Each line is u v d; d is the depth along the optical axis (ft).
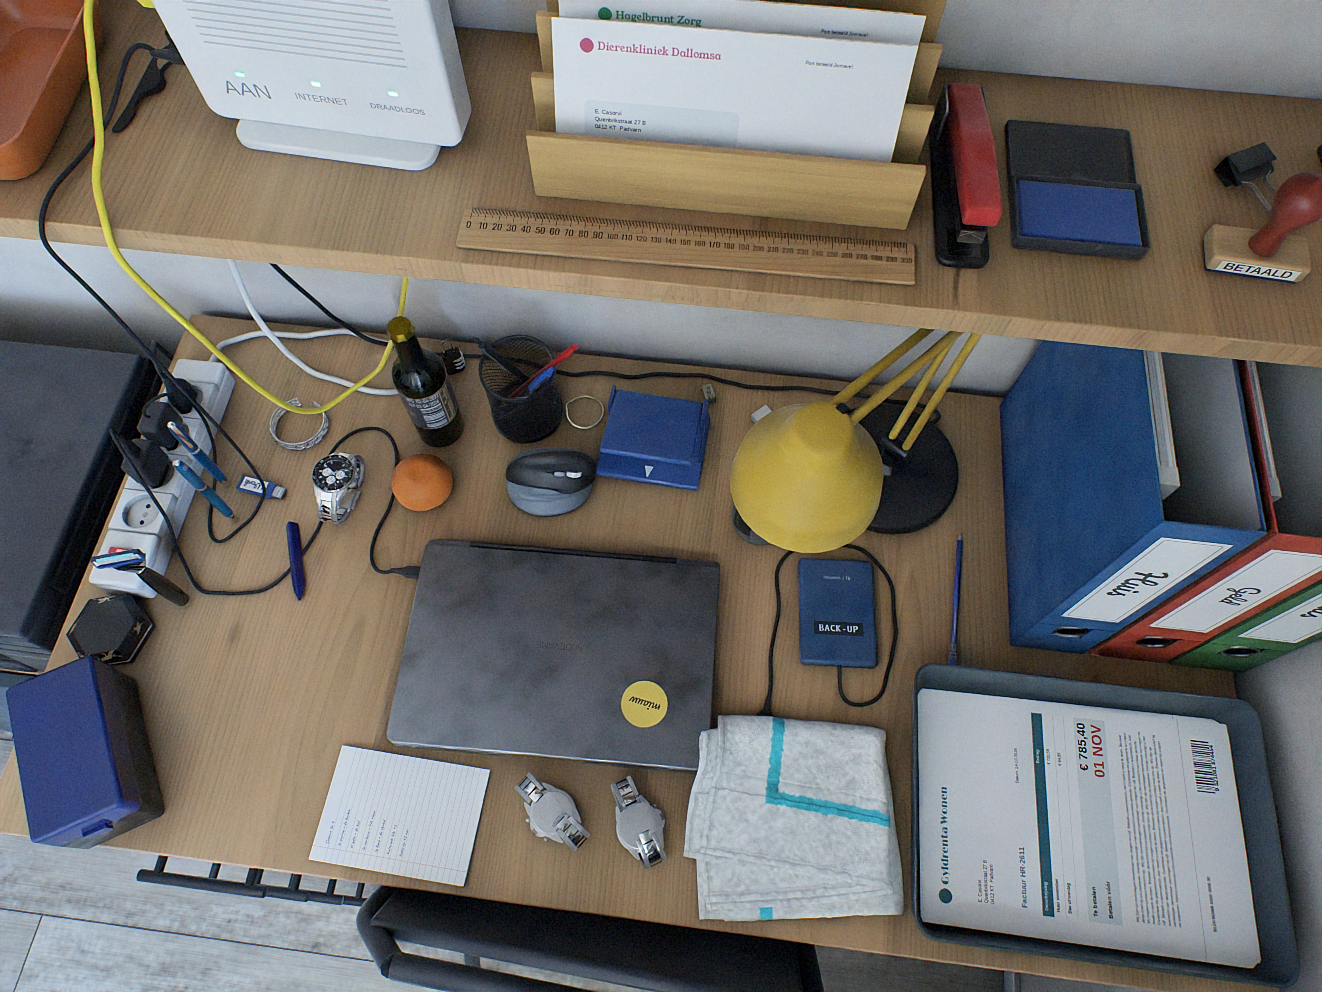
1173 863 2.815
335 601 3.212
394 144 2.195
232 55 2.048
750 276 2.057
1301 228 2.112
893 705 3.052
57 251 3.534
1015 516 3.224
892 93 1.912
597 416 3.528
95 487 3.437
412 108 2.095
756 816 2.856
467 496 3.384
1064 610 2.786
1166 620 2.755
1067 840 2.844
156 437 3.235
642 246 2.082
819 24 1.903
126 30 2.405
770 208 2.102
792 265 2.058
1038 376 3.149
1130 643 2.974
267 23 1.953
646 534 3.317
